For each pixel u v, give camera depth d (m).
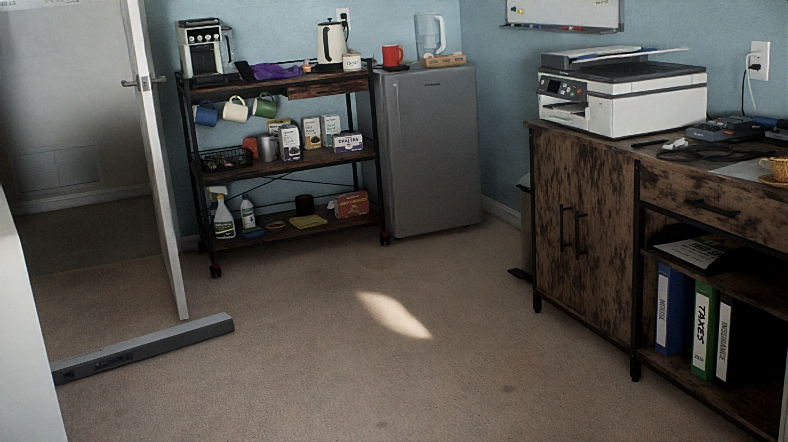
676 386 2.216
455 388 2.468
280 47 3.886
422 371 2.592
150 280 3.618
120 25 4.877
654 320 2.381
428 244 3.819
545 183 2.725
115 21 4.860
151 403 2.512
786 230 1.737
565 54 2.556
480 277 3.355
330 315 3.087
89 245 4.213
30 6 4.644
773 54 2.246
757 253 2.080
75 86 4.874
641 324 2.360
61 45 4.784
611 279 2.440
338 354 2.756
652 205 2.184
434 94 3.679
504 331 2.834
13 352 1.363
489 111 4.049
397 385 2.514
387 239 3.821
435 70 3.652
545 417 2.267
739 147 2.153
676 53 2.640
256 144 3.781
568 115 2.536
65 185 5.002
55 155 4.936
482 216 4.191
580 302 2.640
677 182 2.064
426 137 3.721
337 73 3.575
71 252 4.117
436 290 3.253
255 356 2.787
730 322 2.042
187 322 3.121
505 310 3.009
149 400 2.532
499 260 3.535
